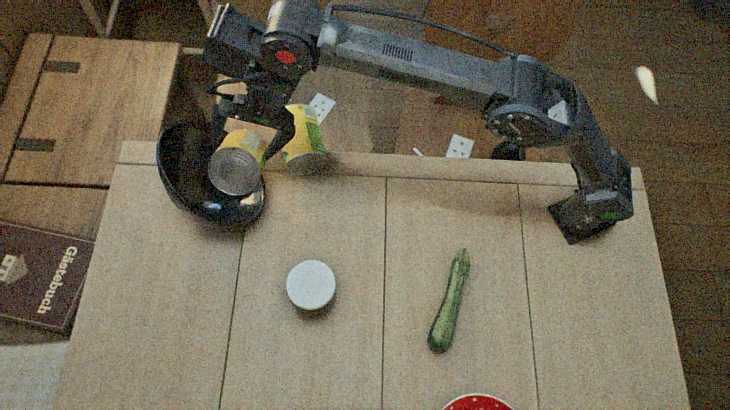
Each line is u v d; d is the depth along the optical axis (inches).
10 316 39.61
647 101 74.88
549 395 29.23
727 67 78.33
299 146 31.50
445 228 33.02
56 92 49.08
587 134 22.96
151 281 30.58
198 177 32.43
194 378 28.54
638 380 29.84
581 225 31.78
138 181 33.14
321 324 30.12
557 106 23.31
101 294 30.11
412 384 29.06
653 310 31.59
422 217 33.24
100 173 45.94
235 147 26.95
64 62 50.44
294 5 19.82
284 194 33.34
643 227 33.83
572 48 78.13
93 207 44.61
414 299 31.04
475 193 34.16
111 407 27.72
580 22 80.35
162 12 76.49
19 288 40.50
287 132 27.13
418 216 33.25
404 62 20.46
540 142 22.65
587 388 29.50
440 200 33.80
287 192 33.41
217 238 31.89
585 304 31.50
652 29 80.61
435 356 29.75
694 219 67.52
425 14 41.87
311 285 27.36
